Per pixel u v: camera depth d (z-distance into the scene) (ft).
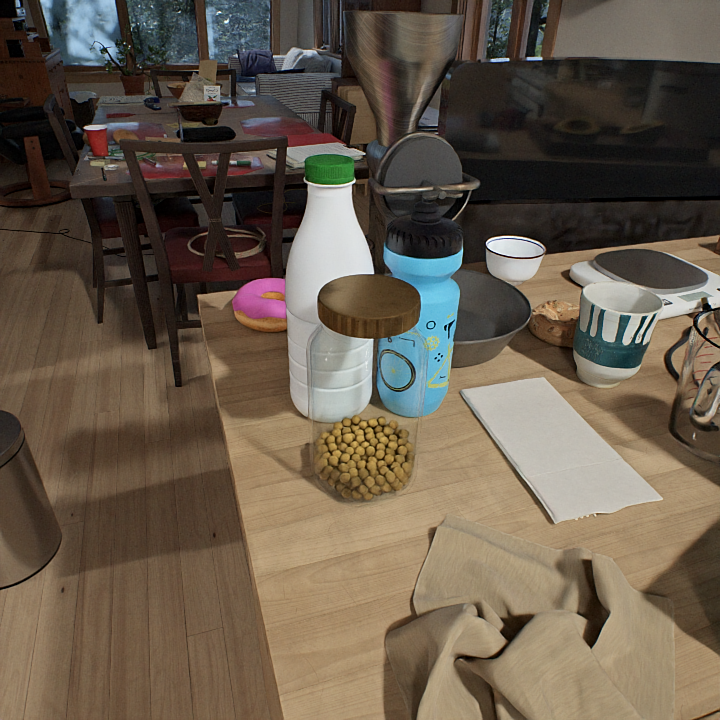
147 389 7.085
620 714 1.041
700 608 1.297
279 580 1.338
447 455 1.721
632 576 1.368
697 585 1.349
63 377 7.265
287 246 11.271
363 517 1.508
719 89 3.904
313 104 18.065
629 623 1.231
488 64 3.618
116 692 3.992
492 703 1.107
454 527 1.474
